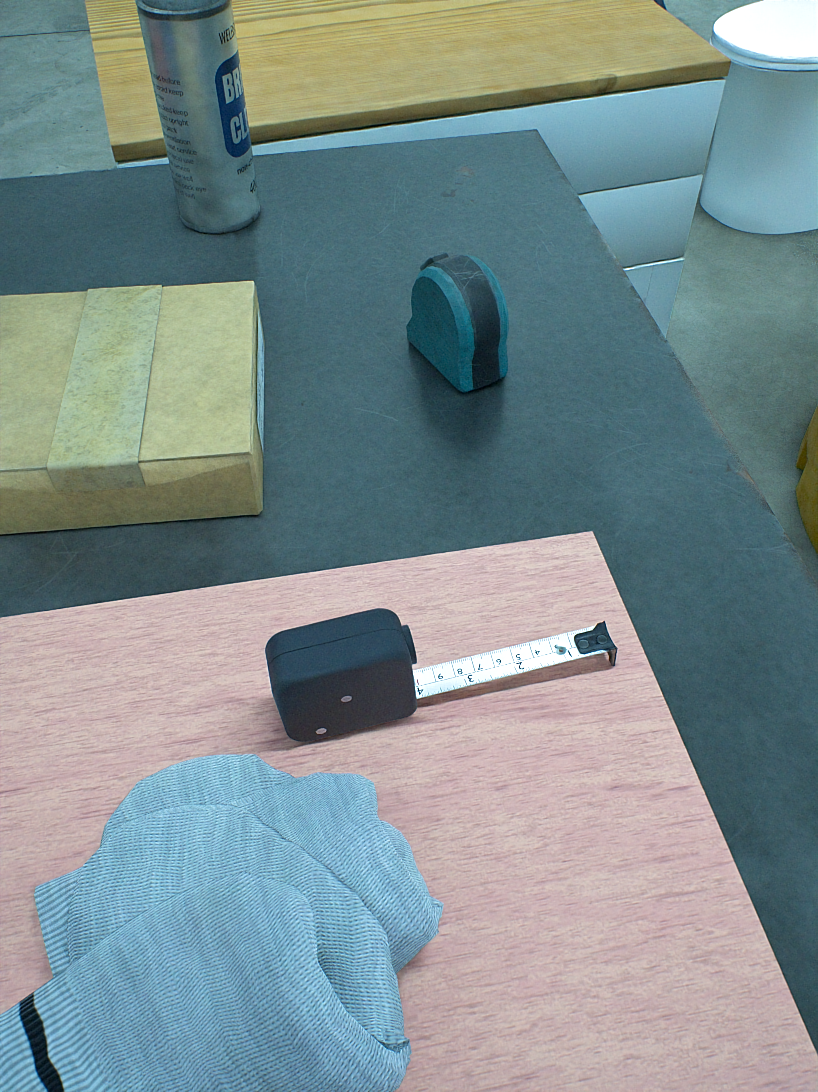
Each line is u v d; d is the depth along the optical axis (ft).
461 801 1.371
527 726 1.453
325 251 2.380
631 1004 1.184
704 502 1.776
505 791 1.381
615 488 1.803
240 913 1.075
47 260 2.362
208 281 2.293
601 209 4.114
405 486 1.811
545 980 1.204
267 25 4.069
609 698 1.486
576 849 1.321
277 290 2.264
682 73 3.755
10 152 8.824
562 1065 1.139
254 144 3.473
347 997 1.071
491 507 1.772
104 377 1.779
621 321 2.168
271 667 1.330
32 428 1.687
